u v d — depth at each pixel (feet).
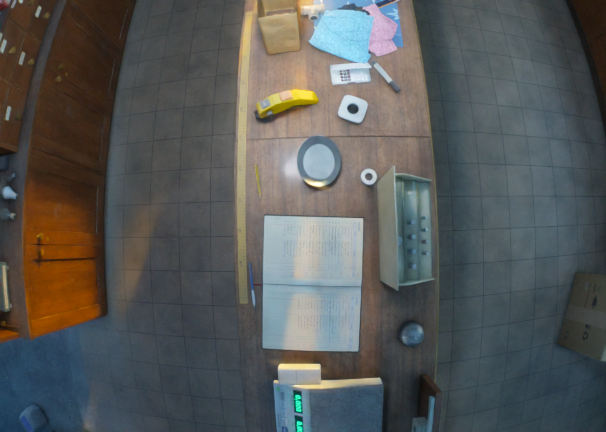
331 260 3.653
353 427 3.241
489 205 6.769
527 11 7.109
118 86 6.966
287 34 3.462
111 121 6.909
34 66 4.097
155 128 6.888
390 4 3.904
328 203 3.742
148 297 6.657
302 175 3.691
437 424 3.019
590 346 5.332
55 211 4.905
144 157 6.847
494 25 7.059
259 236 3.721
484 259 6.697
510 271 6.678
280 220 3.681
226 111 6.902
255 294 3.681
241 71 3.843
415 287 3.682
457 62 6.977
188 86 6.946
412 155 3.775
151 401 6.499
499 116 6.896
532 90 6.946
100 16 5.562
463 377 6.534
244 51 3.860
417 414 3.582
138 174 6.824
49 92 4.463
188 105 6.917
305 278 3.642
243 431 6.466
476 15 7.074
